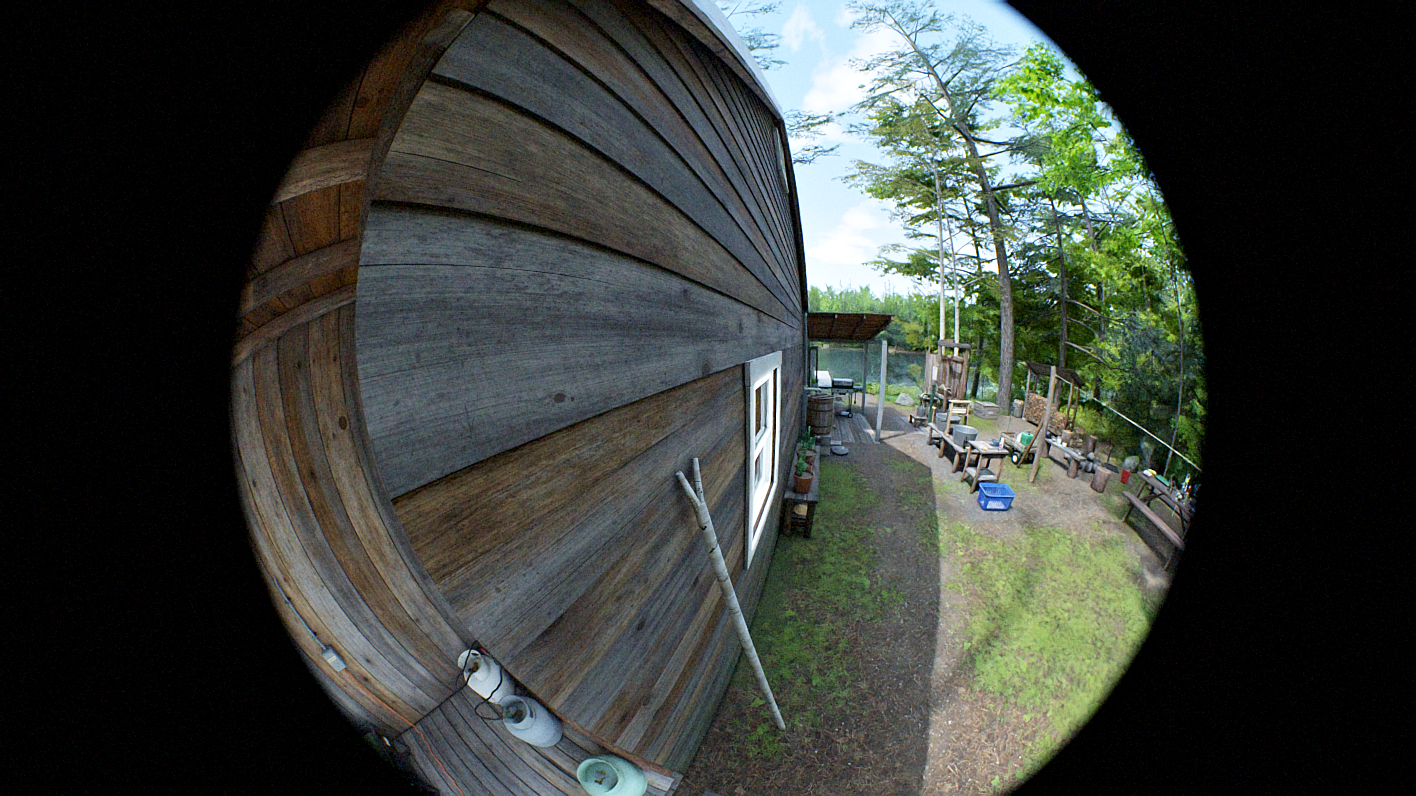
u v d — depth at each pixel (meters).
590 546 0.326
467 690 0.637
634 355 0.421
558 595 0.258
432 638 0.654
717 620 0.903
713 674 0.911
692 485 0.659
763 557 1.969
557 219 0.243
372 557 0.497
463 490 0.173
